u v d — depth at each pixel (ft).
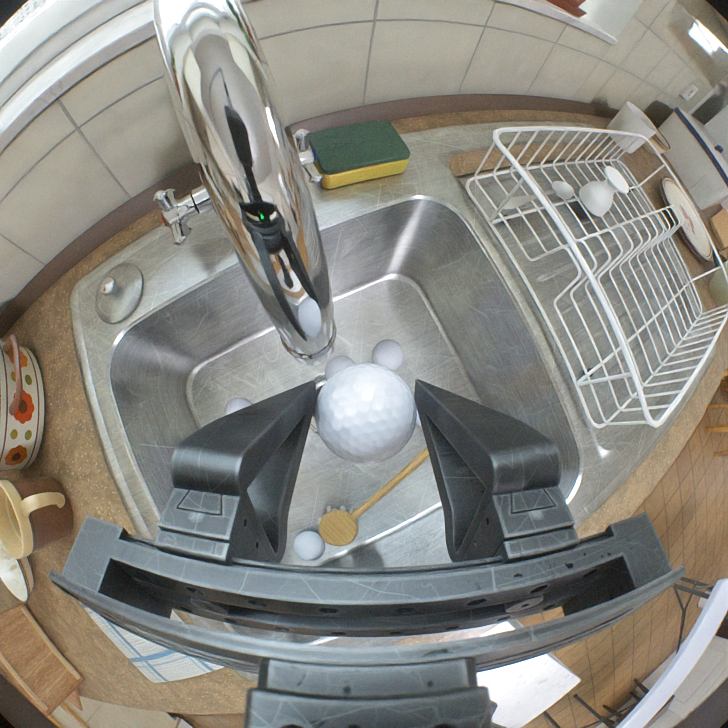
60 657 0.527
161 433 1.062
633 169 1.284
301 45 0.641
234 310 1.191
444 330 1.558
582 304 1.064
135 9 0.317
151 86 0.521
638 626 3.623
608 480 0.960
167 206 0.712
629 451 0.986
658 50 0.539
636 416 1.033
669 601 3.758
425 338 1.555
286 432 0.346
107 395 0.842
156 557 0.178
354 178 0.989
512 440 0.255
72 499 0.774
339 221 1.002
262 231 0.212
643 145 1.365
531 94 1.181
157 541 0.188
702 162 1.087
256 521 0.260
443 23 0.659
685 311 1.168
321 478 1.420
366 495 1.427
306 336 0.364
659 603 3.736
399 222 1.166
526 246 1.077
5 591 0.561
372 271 1.479
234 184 0.183
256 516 0.261
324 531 1.262
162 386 1.205
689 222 1.237
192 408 1.401
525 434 0.264
